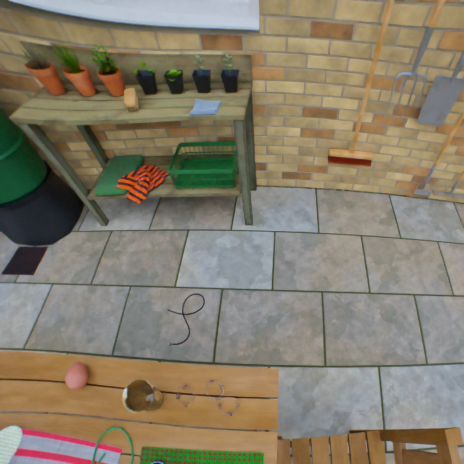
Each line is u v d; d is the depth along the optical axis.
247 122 1.565
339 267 1.784
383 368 1.487
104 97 1.271
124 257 1.752
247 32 1.172
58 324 1.504
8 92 1.407
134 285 1.661
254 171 1.913
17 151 1.376
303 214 1.984
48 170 1.632
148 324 1.541
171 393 0.753
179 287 1.669
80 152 1.740
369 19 1.120
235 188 1.668
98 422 0.651
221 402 0.696
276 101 1.495
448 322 1.634
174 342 1.501
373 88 1.403
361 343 1.551
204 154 1.835
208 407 0.692
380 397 1.414
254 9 1.127
